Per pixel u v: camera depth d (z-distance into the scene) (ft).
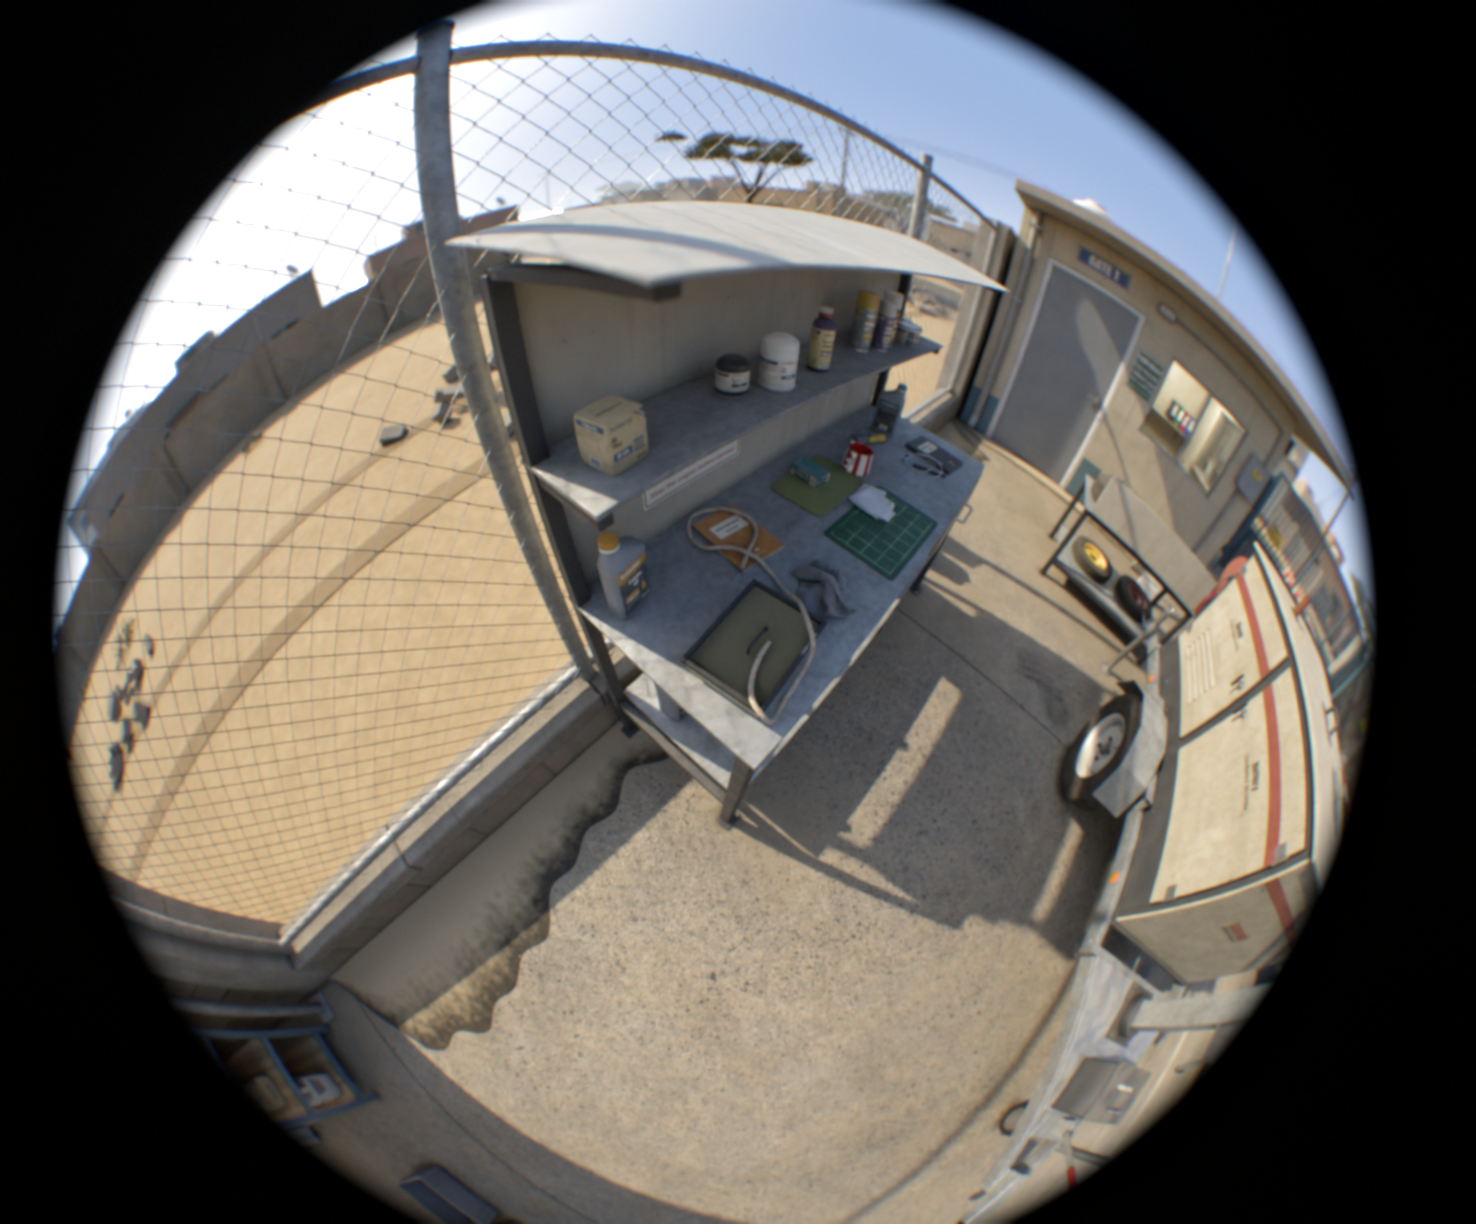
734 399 2.600
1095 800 3.876
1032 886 4.170
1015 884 4.238
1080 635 6.725
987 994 3.319
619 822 4.922
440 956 3.537
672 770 5.342
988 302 7.600
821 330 2.651
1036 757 5.337
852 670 6.224
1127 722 3.882
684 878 4.560
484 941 3.803
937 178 3.025
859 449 4.344
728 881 4.553
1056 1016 2.735
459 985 3.351
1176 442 8.851
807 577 3.376
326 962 2.611
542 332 1.721
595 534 3.090
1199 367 3.618
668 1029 3.390
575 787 5.136
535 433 2.014
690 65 0.825
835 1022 3.413
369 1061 2.009
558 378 2.002
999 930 3.876
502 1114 2.162
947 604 7.000
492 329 1.453
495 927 3.948
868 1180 1.502
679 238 0.945
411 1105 1.732
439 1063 2.469
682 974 3.846
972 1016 3.155
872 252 1.427
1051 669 6.262
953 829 4.824
